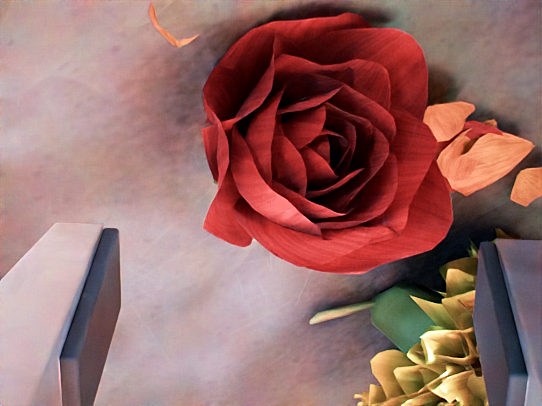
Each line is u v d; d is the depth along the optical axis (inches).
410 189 7.90
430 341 9.64
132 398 10.27
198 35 7.68
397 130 8.22
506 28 8.70
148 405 10.44
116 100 7.82
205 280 9.48
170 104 8.02
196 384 10.47
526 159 9.92
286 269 9.77
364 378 11.44
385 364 9.86
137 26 7.45
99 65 7.55
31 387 5.08
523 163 9.94
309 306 10.26
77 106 7.73
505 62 8.96
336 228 7.92
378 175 8.15
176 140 8.28
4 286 5.94
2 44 7.16
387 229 7.99
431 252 10.36
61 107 7.68
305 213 7.83
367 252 8.12
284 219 7.70
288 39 7.91
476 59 8.82
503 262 6.36
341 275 10.11
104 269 6.26
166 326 9.72
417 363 9.91
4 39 7.13
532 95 9.36
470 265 9.94
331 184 8.15
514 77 9.12
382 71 7.97
